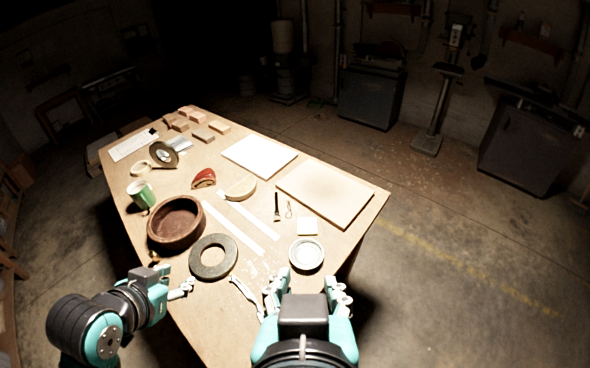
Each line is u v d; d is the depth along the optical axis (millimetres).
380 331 997
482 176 1792
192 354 978
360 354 920
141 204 734
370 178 1970
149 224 627
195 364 934
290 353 98
